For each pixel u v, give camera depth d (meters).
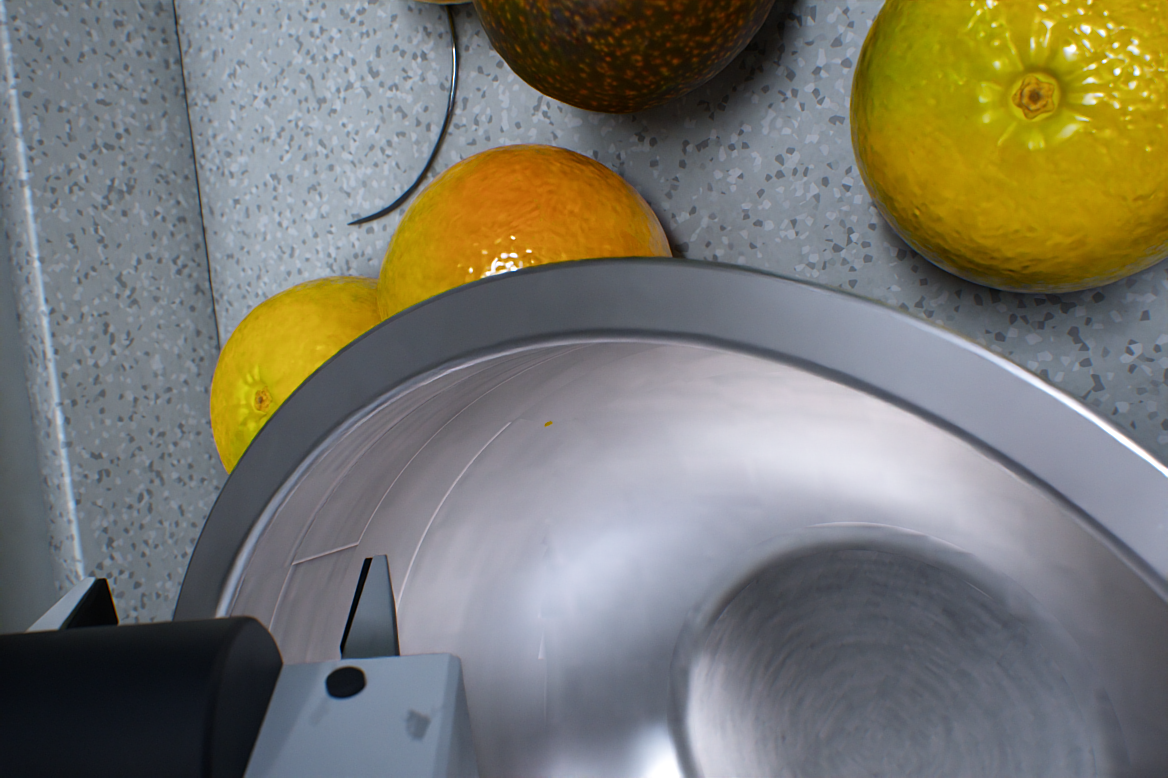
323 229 0.411
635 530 0.334
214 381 0.344
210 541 0.265
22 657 0.164
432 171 0.381
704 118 0.326
